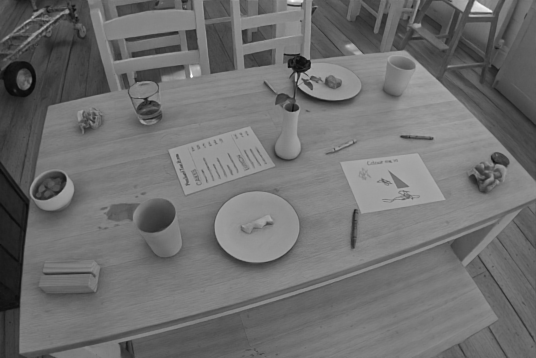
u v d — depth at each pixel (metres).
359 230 0.674
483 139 0.881
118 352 0.756
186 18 1.071
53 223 0.642
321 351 0.790
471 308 0.868
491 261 1.475
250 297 0.575
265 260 0.605
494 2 2.411
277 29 2.162
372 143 0.840
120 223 0.654
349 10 2.942
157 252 0.596
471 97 2.343
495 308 1.324
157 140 0.809
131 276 0.584
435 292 0.899
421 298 0.887
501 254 1.500
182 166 0.756
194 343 0.786
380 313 0.857
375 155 0.813
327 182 0.750
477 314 0.857
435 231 0.679
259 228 0.657
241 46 1.411
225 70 2.359
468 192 0.753
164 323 0.539
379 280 0.919
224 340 0.796
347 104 0.937
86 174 0.730
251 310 0.850
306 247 0.644
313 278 0.604
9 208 1.343
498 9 2.021
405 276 0.929
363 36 2.830
